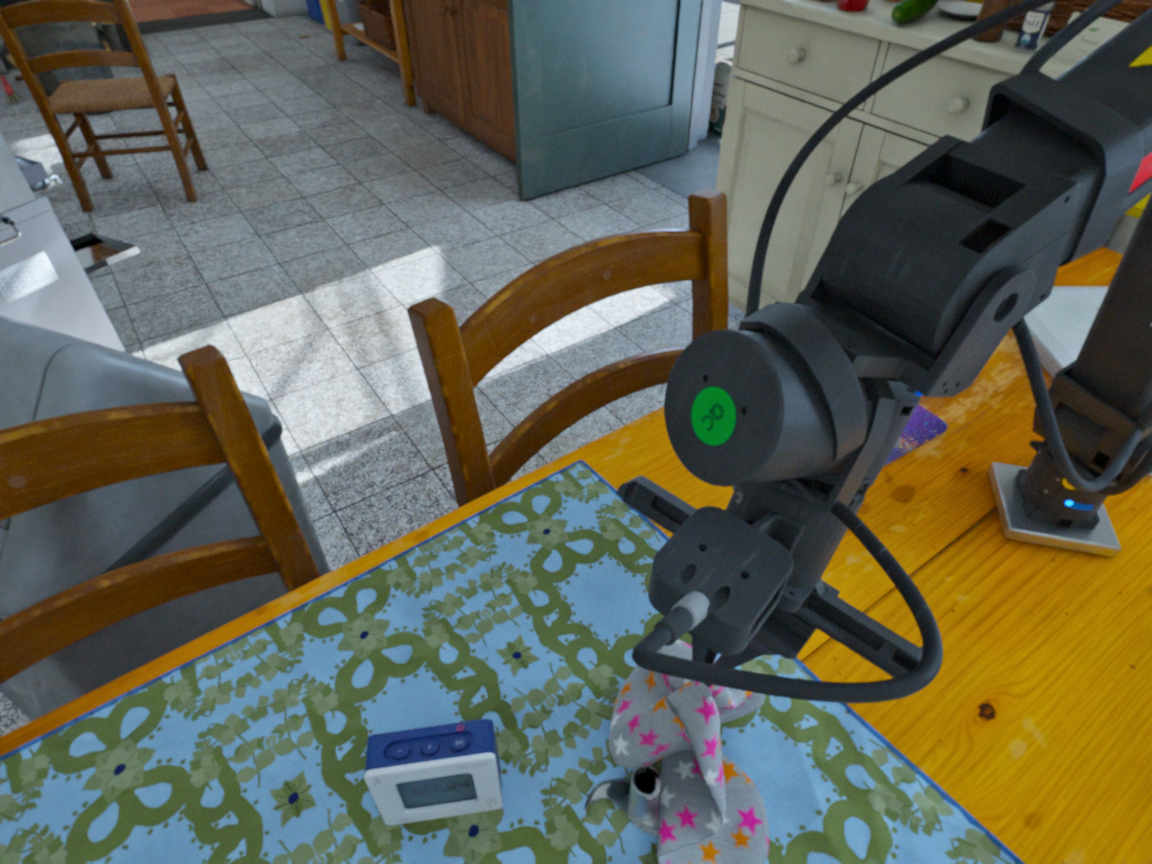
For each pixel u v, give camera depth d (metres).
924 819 0.461
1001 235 0.282
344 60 4.454
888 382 0.304
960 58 1.399
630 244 0.847
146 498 0.820
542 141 2.839
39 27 3.695
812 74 1.705
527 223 2.807
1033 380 0.340
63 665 0.792
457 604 0.580
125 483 0.789
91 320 1.917
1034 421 0.608
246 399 0.929
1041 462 0.616
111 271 2.529
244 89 4.025
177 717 0.510
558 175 2.973
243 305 2.360
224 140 3.451
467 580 0.598
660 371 0.965
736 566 0.293
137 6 5.491
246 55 4.527
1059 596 0.588
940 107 1.485
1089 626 0.567
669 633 0.259
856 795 0.471
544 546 0.625
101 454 0.620
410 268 2.543
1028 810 0.466
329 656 0.546
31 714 1.088
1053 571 0.607
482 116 3.191
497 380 2.065
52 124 2.689
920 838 0.452
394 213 2.870
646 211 2.886
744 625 0.275
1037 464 0.622
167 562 0.694
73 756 0.490
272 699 0.520
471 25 2.967
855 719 0.510
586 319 2.302
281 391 2.026
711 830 0.440
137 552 0.822
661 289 2.439
